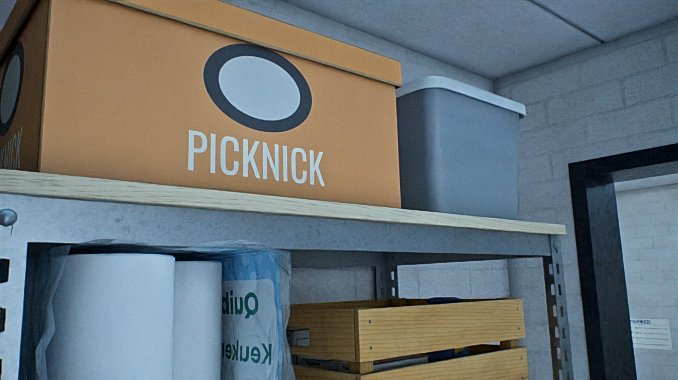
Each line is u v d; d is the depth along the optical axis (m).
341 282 1.266
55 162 0.495
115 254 0.480
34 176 0.449
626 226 4.188
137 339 0.478
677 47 1.412
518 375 0.942
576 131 1.592
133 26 0.561
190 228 0.547
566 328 0.992
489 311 0.916
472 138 0.920
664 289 3.952
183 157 0.575
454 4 1.314
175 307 0.624
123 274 0.479
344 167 0.718
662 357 3.921
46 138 0.493
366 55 0.767
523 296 1.669
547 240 0.999
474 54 1.607
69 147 0.504
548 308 1.029
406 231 0.755
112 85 0.538
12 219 0.442
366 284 1.316
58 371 0.462
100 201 0.495
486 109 0.954
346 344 0.738
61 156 0.499
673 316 3.893
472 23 1.414
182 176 0.571
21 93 0.575
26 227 0.451
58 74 0.508
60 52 0.512
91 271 0.472
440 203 0.856
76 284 0.470
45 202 0.465
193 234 0.548
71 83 0.514
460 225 0.813
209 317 0.648
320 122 0.703
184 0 0.596
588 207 1.545
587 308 1.517
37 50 0.532
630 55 1.498
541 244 0.983
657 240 4.017
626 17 1.404
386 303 1.170
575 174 1.579
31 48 0.556
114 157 0.529
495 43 1.537
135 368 0.473
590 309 1.511
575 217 1.567
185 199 0.533
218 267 0.675
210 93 0.607
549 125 1.657
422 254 1.267
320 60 0.710
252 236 0.593
